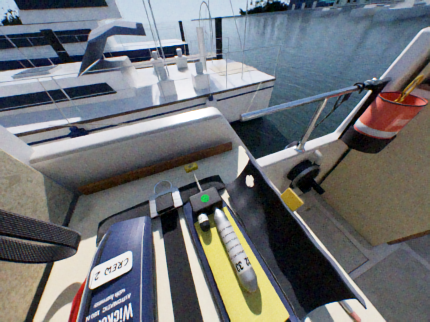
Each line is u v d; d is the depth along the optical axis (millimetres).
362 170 864
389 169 747
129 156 354
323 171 1042
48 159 291
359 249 934
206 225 241
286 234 231
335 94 532
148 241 233
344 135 699
